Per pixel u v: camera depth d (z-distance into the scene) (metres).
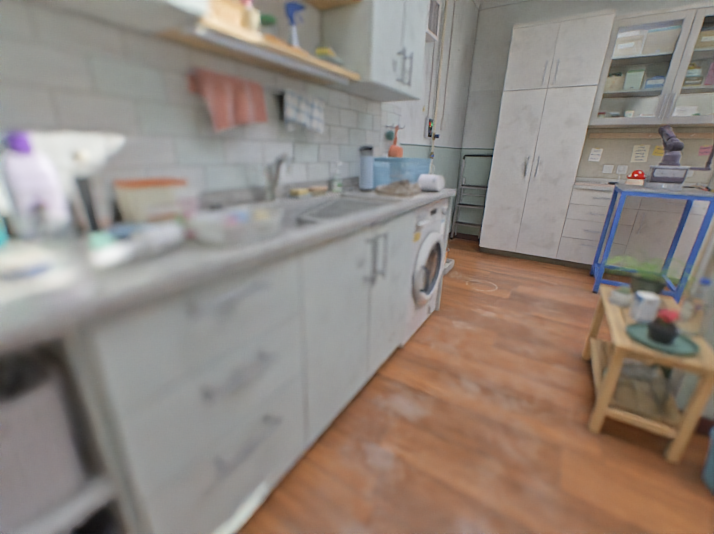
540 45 3.003
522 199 3.432
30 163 0.742
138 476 0.626
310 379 1.084
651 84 2.883
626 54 2.897
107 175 0.958
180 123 1.107
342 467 1.197
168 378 0.639
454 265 3.387
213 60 1.162
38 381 0.640
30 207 0.755
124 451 0.593
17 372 0.617
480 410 1.479
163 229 0.720
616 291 1.555
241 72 1.266
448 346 1.963
